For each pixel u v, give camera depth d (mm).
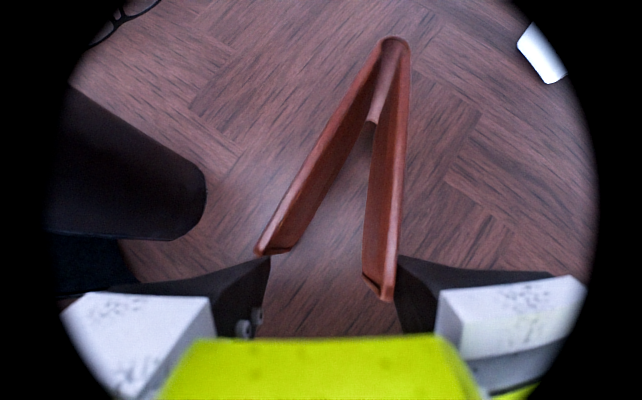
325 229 169
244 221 173
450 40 188
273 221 93
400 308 89
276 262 167
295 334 159
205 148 183
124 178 102
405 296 82
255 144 182
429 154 173
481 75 182
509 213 163
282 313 161
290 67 191
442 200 168
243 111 187
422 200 168
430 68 185
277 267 166
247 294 84
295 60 192
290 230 110
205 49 199
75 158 76
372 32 193
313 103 184
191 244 172
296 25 198
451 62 185
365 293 161
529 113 174
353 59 189
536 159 168
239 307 76
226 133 184
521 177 167
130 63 203
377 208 112
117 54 207
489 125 174
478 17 191
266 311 162
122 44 209
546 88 177
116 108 196
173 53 201
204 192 173
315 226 169
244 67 193
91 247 150
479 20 191
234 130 184
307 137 180
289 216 100
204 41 201
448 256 161
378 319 157
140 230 129
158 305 54
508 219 163
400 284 88
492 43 186
